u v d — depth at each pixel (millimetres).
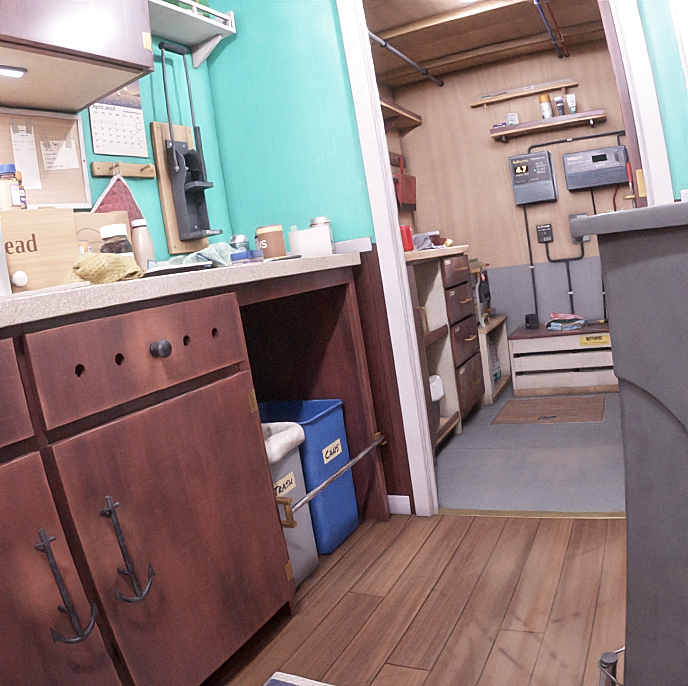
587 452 2115
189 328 1082
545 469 2038
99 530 849
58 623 749
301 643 1245
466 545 1597
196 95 1831
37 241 1005
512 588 1331
